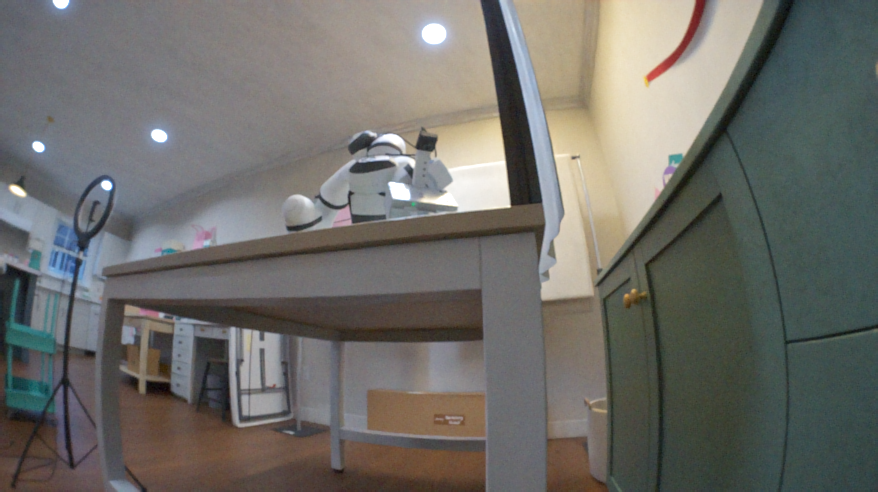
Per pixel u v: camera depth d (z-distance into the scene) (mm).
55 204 2609
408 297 302
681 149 1039
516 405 235
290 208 970
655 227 518
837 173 111
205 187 3471
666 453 447
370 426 1933
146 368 2118
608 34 1489
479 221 279
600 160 2221
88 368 2039
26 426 410
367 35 1831
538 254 342
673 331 472
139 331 3073
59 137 1816
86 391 1297
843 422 89
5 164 1485
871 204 80
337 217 2272
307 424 2099
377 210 713
